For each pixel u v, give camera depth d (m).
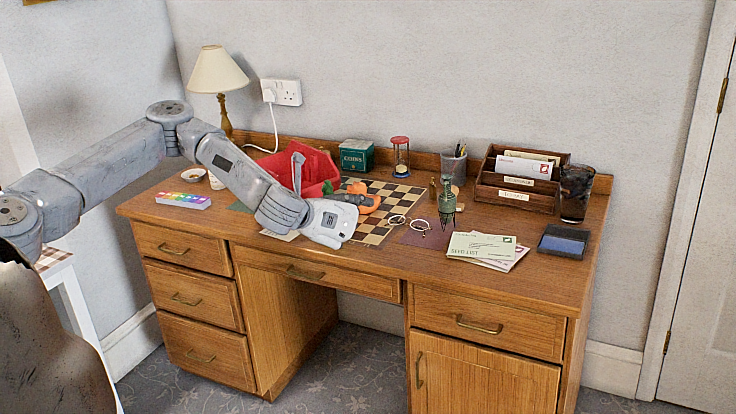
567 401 1.446
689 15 1.404
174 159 2.278
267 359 1.944
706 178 1.549
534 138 1.713
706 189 1.561
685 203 1.586
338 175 1.724
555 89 1.624
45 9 1.713
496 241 1.455
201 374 2.034
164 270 1.855
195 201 1.748
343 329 2.349
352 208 1.293
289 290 2.004
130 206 1.802
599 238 1.466
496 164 1.694
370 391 2.036
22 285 0.776
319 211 1.232
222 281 1.749
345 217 1.280
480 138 1.791
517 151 1.702
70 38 1.799
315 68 1.951
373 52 1.828
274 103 2.054
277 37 1.965
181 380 2.144
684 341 1.782
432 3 1.675
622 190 1.663
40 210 1.050
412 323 1.471
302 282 2.077
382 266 1.412
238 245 1.640
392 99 1.870
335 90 1.953
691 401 1.862
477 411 1.500
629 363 1.878
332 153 2.050
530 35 1.591
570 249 1.398
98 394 0.898
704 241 1.624
